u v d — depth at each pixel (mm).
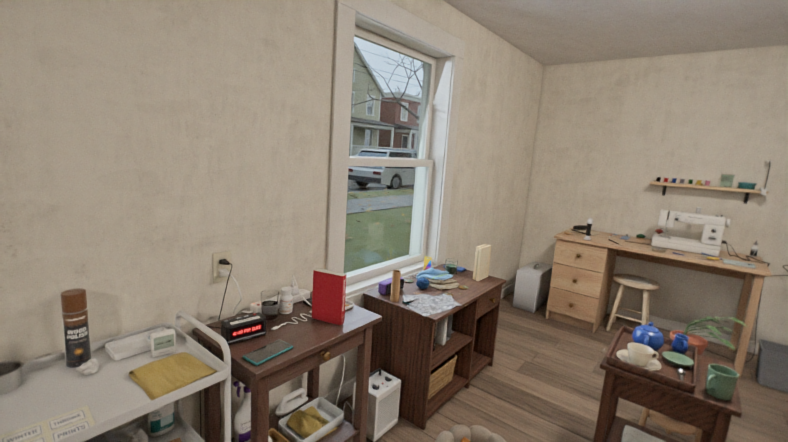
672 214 2958
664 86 3186
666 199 3246
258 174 1527
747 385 2528
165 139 1246
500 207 3467
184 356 1138
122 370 1080
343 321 1493
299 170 1679
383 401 1911
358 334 1542
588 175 3603
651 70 3231
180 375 1062
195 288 1400
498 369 2543
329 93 1741
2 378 947
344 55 1751
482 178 3091
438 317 1849
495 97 3046
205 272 1420
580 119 3602
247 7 1388
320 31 1651
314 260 1828
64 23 1014
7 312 1016
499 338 2977
